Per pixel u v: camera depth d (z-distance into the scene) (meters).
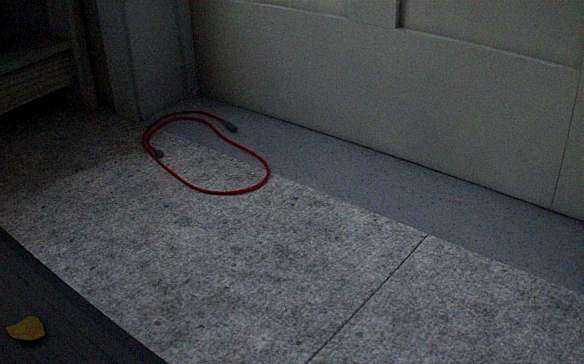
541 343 0.611
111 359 0.604
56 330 0.639
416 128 0.924
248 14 1.045
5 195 0.928
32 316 0.640
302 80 1.036
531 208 0.835
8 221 0.858
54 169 1.000
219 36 1.122
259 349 0.629
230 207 0.877
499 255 0.750
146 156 1.028
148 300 0.701
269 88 1.100
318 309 0.682
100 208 0.885
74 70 1.159
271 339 0.642
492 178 0.871
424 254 0.763
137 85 1.110
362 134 1.004
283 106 1.099
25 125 1.178
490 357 0.600
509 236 0.779
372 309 0.678
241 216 0.855
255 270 0.748
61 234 0.826
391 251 0.772
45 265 0.762
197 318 0.673
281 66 1.053
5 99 1.058
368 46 0.910
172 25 1.130
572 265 0.716
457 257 0.754
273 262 0.761
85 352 0.612
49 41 1.115
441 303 0.680
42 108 1.255
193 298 0.704
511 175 0.846
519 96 0.778
